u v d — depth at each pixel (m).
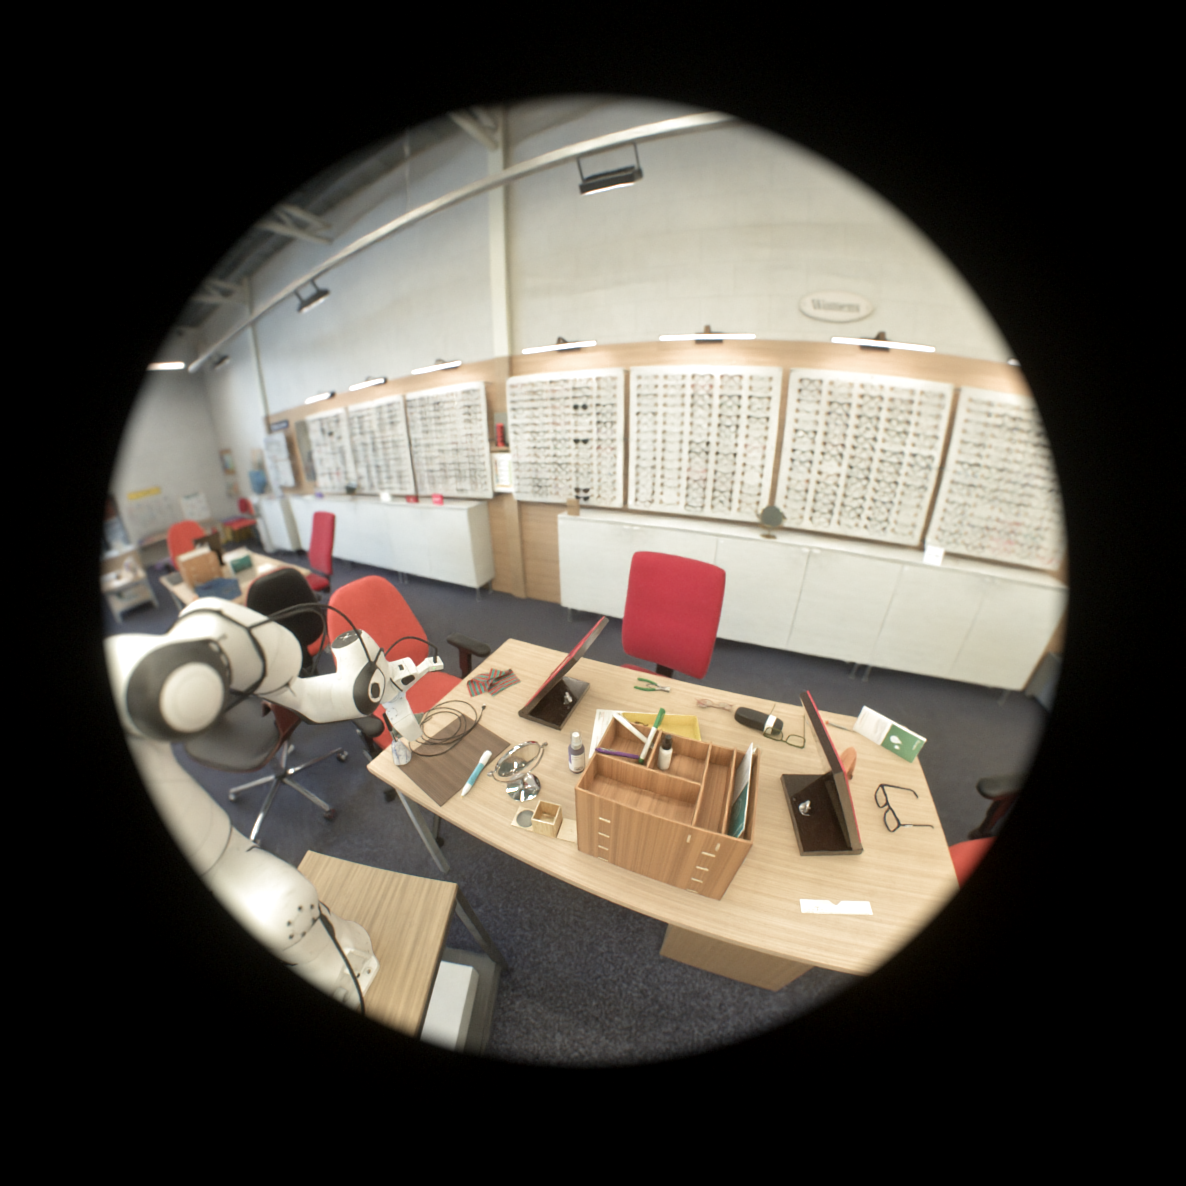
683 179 1.761
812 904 0.597
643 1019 0.816
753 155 1.546
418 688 1.586
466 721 1.150
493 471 3.126
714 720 1.141
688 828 0.574
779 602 2.327
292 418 4.275
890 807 0.729
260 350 4.120
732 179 1.658
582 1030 0.793
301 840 1.311
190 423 5.254
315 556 3.037
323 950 0.414
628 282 2.187
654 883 0.686
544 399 2.603
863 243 1.536
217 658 0.308
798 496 2.187
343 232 2.854
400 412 3.270
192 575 2.048
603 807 0.646
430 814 1.523
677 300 2.120
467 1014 0.722
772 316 1.934
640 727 0.821
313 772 1.666
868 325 1.718
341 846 1.320
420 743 1.059
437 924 0.577
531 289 2.457
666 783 0.688
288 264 3.312
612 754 0.752
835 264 1.654
